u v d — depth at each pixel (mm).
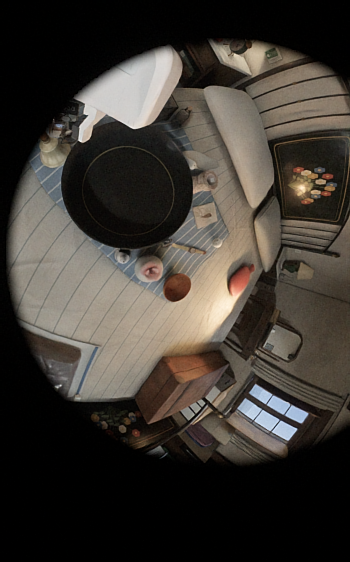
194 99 289
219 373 665
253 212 848
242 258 867
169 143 245
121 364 304
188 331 586
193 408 789
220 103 291
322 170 596
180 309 514
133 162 243
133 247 246
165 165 312
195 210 449
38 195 90
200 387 505
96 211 210
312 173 658
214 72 254
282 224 1272
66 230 167
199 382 477
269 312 1716
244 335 1996
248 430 782
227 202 606
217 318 787
